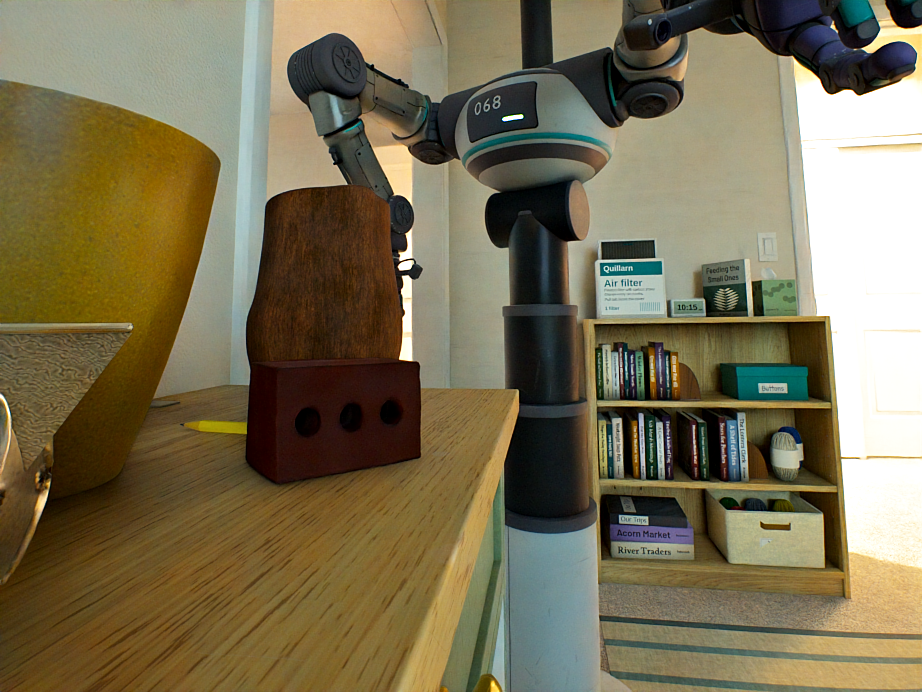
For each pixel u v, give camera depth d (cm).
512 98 68.5
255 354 38.6
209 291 60.3
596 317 202.1
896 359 310.7
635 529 168.2
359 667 10.3
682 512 169.8
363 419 24.9
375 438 25.1
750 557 160.1
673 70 62.3
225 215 63.8
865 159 325.6
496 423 35.8
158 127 21.2
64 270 18.9
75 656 10.6
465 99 79.5
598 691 67.9
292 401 23.0
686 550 165.0
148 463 25.8
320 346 37.2
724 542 165.0
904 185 320.2
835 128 325.8
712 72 204.4
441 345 199.4
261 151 69.7
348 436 24.3
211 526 17.7
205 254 59.8
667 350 181.8
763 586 158.0
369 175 72.4
